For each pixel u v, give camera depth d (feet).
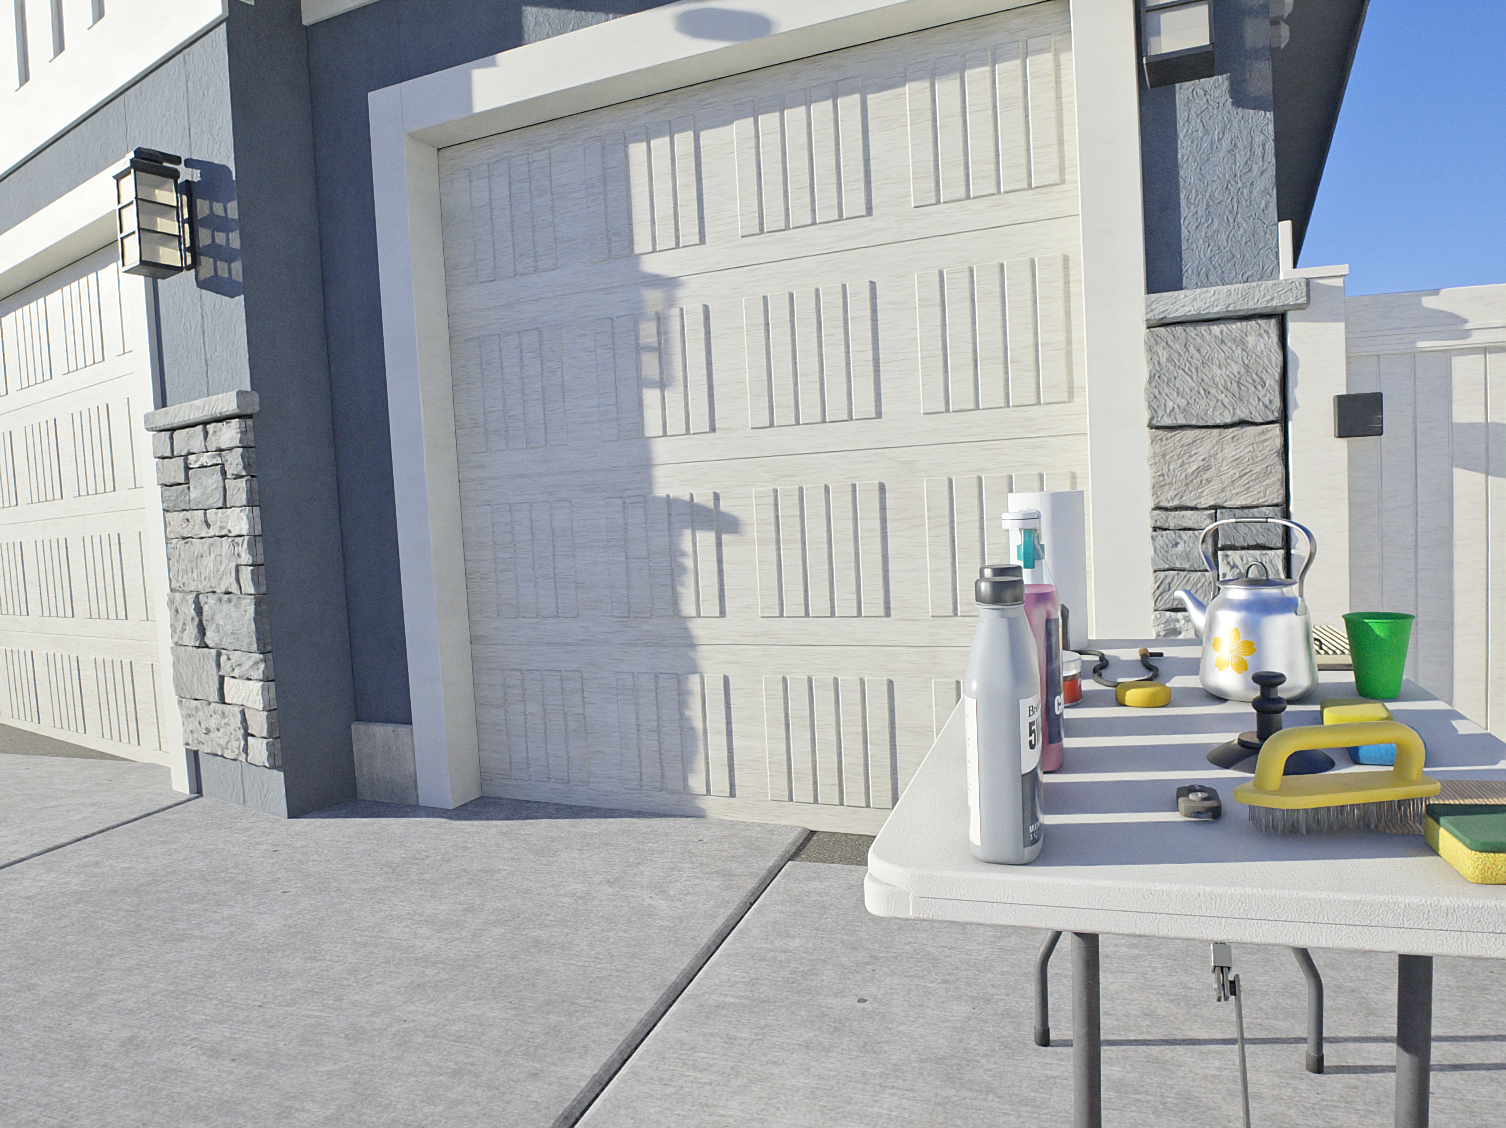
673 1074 6.151
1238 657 4.356
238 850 10.711
